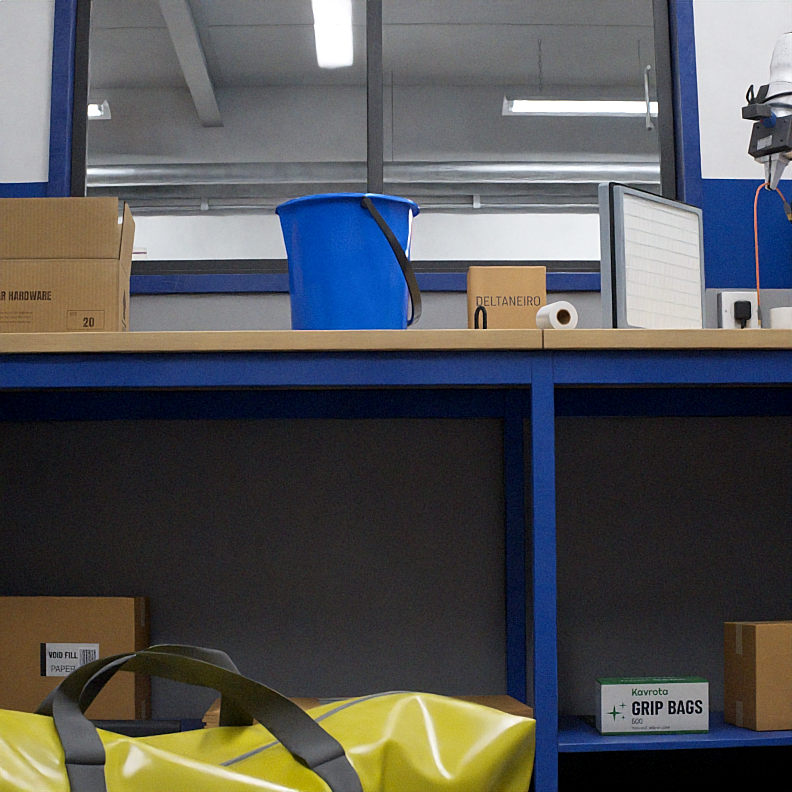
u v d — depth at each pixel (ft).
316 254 10.599
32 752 5.170
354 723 5.773
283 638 12.166
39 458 12.270
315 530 12.246
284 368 10.173
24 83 12.548
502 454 12.318
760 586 12.246
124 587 12.186
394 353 10.190
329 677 12.142
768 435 12.357
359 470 12.293
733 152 12.565
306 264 10.642
